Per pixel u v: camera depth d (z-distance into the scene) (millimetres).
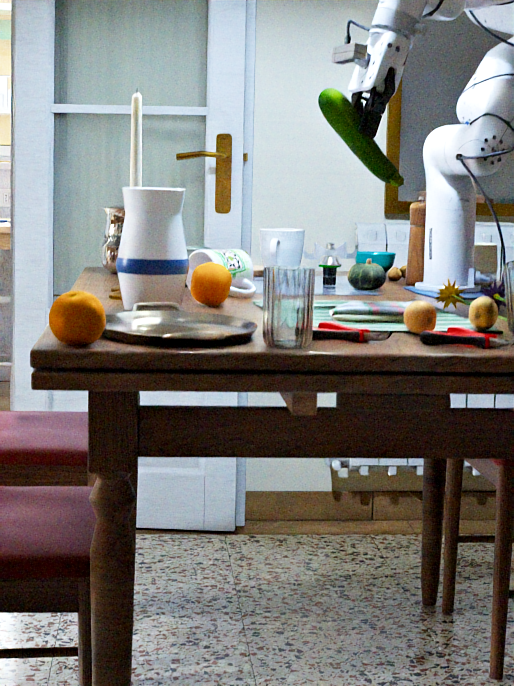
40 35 3455
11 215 3853
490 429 1749
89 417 1683
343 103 2154
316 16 3592
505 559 2554
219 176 3469
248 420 1721
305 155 3638
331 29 3600
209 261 2382
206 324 1869
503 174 3666
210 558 3365
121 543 1716
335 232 3672
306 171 3644
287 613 2957
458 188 2489
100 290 2398
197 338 1614
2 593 1787
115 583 1717
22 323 3554
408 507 3779
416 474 3780
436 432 1744
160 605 2991
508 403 3673
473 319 1866
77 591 1795
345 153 3646
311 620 2914
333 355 1630
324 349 1662
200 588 3120
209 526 3594
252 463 3736
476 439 1750
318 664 2651
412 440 1742
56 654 2209
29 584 1788
